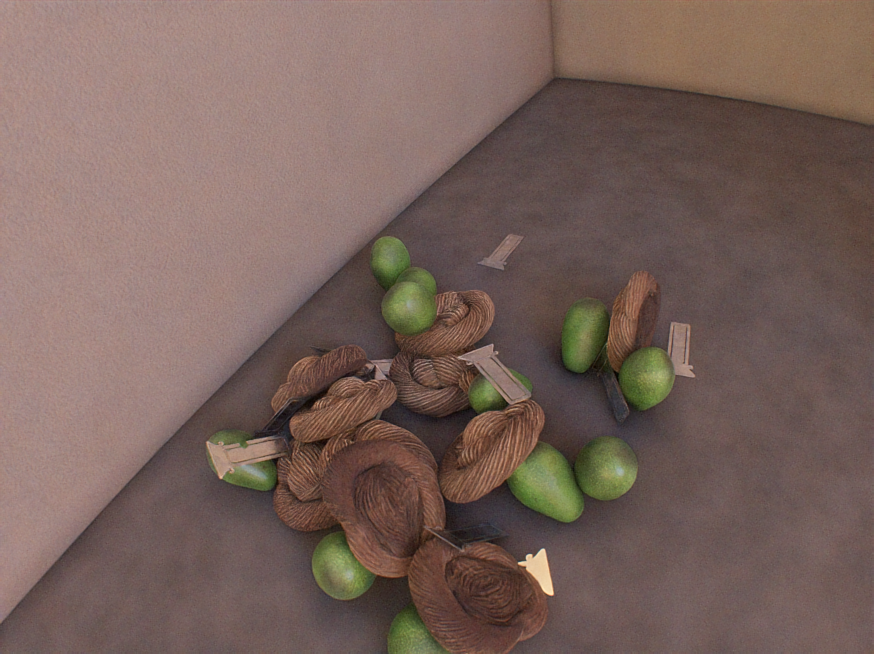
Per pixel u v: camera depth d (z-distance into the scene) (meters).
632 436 0.615
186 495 0.643
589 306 0.679
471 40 1.130
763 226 0.880
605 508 0.553
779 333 0.690
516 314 0.804
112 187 0.556
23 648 0.493
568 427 0.640
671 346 0.708
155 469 0.681
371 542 0.468
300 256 0.866
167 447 0.708
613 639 0.449
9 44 0.405
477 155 1.230
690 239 0.880
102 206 0.552
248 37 0.653
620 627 0.456
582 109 1.371
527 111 1.402
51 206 0.498
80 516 0.608
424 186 1.127
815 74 1.165
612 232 0.925
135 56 0.529
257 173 0.741
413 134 1.043
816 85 1.181
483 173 1.156
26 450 0.528
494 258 0.914
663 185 1.024
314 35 0.751
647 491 0.558
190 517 0.617
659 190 1.011
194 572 0.560
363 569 0.475
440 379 0.689
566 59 1.542
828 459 0.535
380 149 0.968
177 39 0.567
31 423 0.529
